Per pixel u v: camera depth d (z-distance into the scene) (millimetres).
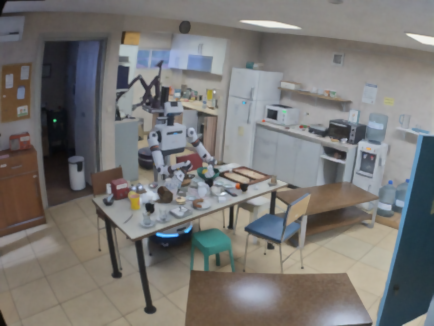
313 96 5609
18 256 1946
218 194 2820
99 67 3308
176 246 3179
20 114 2324
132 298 2244
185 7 2842
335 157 4989
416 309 1440
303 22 3549
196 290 2041
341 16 2734
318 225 4025
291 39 5619
